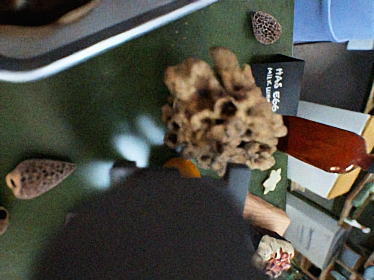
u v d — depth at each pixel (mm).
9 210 222
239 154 225
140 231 54
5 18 140
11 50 172
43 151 218
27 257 254
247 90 188
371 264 2992
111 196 68
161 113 286
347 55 2602
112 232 54
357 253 3067
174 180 75
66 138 227
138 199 66
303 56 2028
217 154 216
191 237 51
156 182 74
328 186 1703
